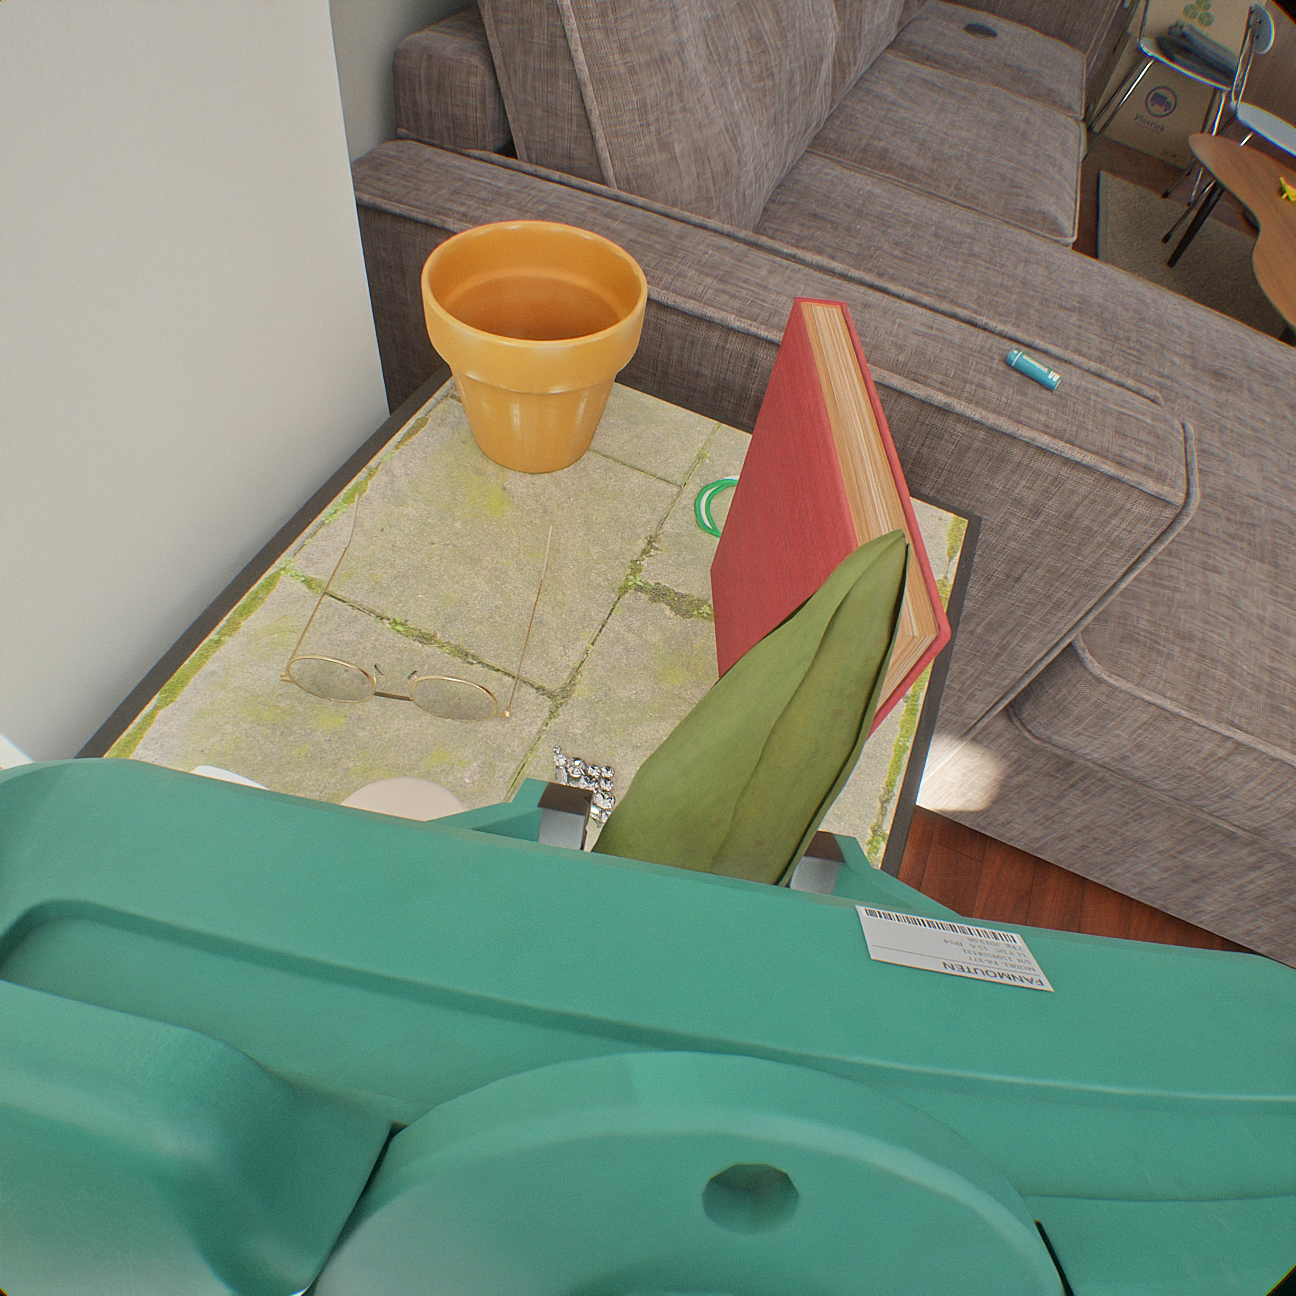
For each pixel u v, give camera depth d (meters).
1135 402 0.657
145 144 0.326
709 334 0.667
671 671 0.482
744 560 0.431
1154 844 0.956
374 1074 0.066
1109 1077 0.076
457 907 0.091
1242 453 0.953
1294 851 0.832
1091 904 1.117
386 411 0.628
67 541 0.384
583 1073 0.053
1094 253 2.294
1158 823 0.921
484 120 0.740
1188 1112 0.075
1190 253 2.402
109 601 0.429
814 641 0.114
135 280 0.357
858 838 0.435
